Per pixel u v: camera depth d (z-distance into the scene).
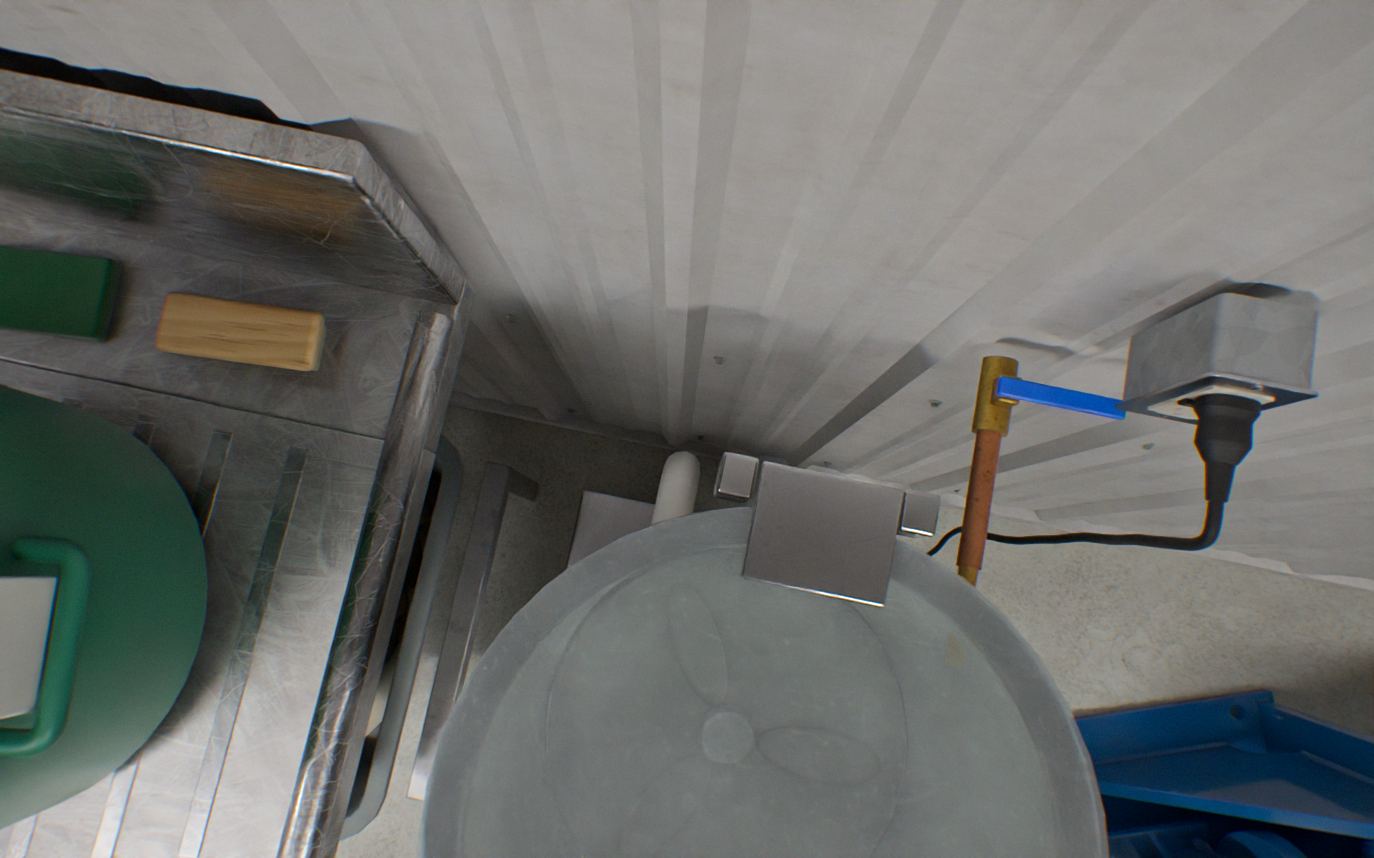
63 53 0.510
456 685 1.280
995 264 0.541
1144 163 0.388
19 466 0.505
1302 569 1.537
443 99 0.471
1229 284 0.493
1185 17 0.302
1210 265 0.483
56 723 0.451
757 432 1.356
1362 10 0.271
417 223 0.603
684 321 0.755
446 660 1.286
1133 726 1.541
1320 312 0.505
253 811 0.676
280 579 0.703
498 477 1.327
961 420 0.975
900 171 0.450
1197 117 0.349
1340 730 1.359
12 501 0.484
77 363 0.729
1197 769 1.443
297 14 0.420
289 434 0.721
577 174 0.537
